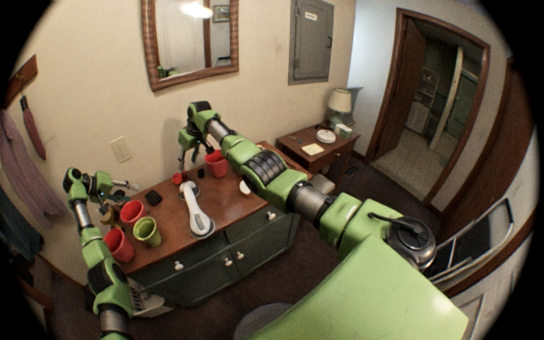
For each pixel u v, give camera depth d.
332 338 0.078
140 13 0.334
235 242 0.754
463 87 1.771
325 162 1.087
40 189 0.272
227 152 0.437
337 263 1.228
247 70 0.763
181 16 0.429
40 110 0.213
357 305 0.096
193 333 0.784
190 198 0.596
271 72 0.846
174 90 0.615
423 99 2.865
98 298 0.165
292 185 0.331
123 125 0.543
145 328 0.715
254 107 0.914
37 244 0.258
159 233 0.531
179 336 0.742
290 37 0.767
